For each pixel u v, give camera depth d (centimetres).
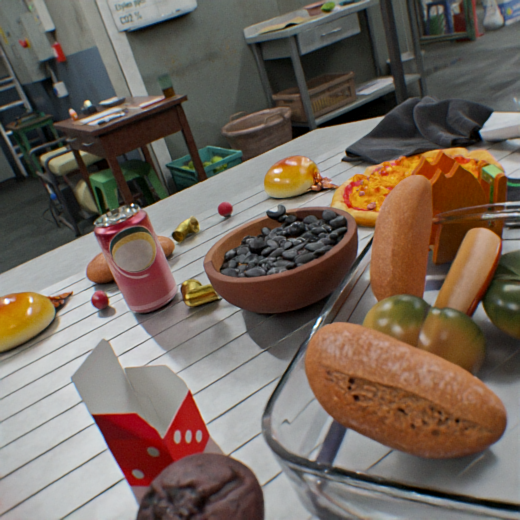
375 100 465.1
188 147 289.2
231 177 121.2
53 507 42.4
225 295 55.8
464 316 38.0
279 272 53.4
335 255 52.7
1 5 457.1
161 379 42.6
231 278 54.2
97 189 327.3
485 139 83.7
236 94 399.3
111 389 41.5
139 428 38.3
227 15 381.7
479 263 41.6
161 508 29.8
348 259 54.4
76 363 61.2
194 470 31.2
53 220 436.7
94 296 70.3
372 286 47.2
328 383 35.7
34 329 69.5
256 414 45.1
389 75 445.9
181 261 78.3
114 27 346.3
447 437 33.3
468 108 88.5
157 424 45.3
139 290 64.4
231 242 64.5
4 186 626.9
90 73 384.5
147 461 39.9
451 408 33.0
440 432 33.4
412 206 46.6
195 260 77.0
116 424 38.7
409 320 38.2
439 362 34.4
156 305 65.5
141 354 58.9
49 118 562.8
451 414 33.1
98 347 40.7
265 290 52.4
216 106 393.7
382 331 39.1
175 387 42.7
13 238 423.6
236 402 47.0
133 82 360.3
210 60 383.2
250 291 53.0
